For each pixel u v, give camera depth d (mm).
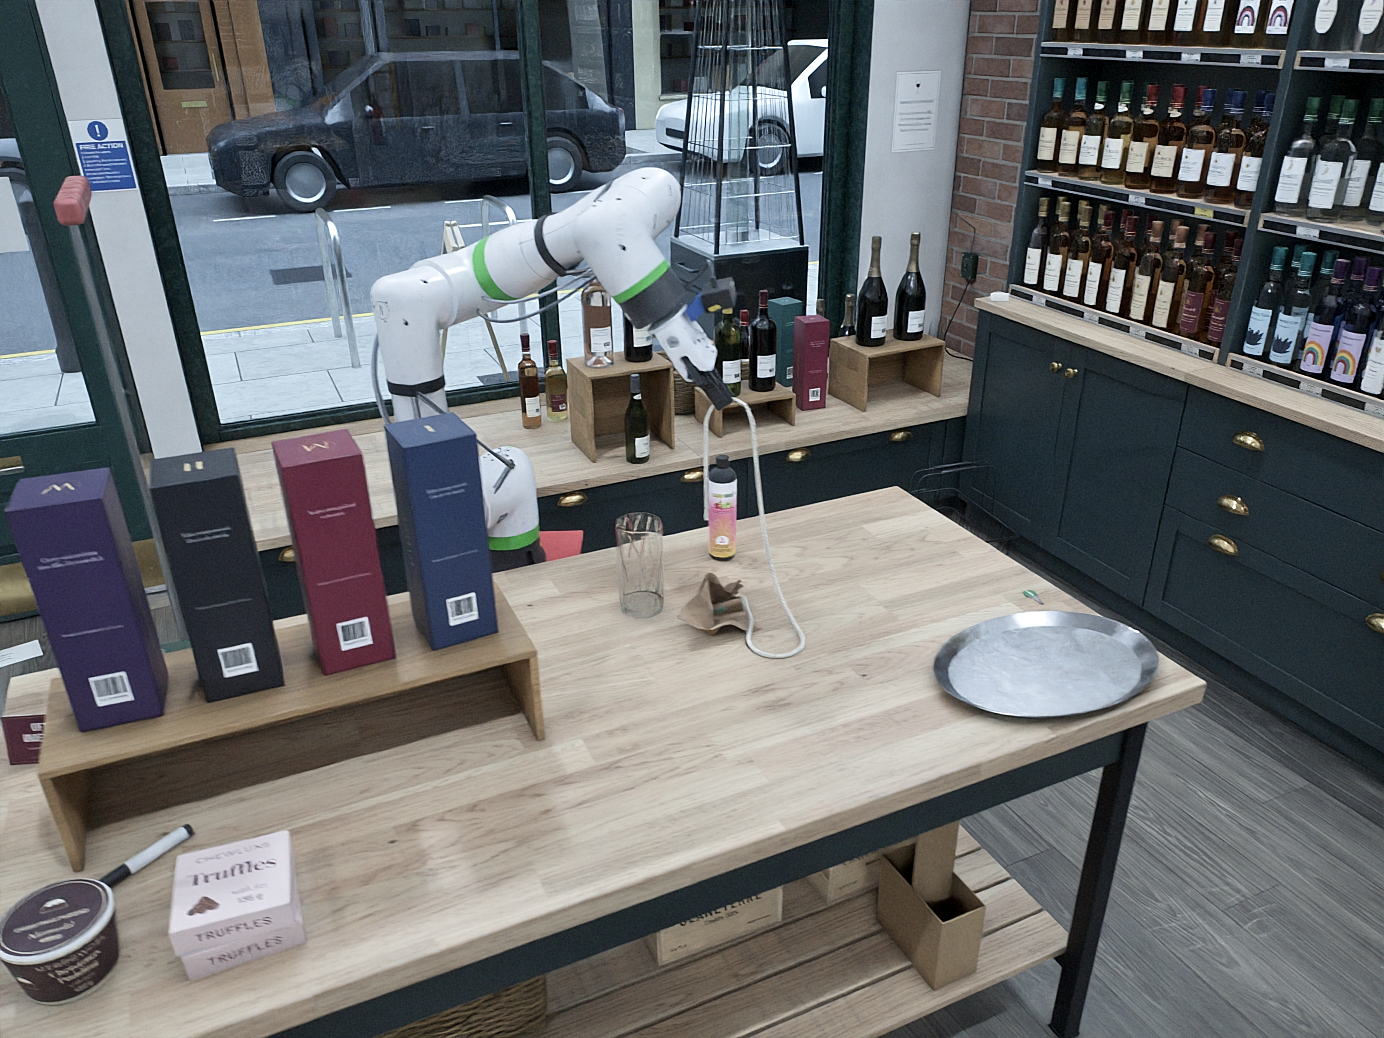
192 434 3521
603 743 1547
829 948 2019
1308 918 2341
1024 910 2099
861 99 4129
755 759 1512
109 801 1442
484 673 1713
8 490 3355
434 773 1489
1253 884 2433
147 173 3276
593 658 1750
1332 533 2699
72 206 1964
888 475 3961
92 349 3296
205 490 1260
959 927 1880
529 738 1559
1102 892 1899
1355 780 2755
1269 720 2987
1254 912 2358
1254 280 2932
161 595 3671
